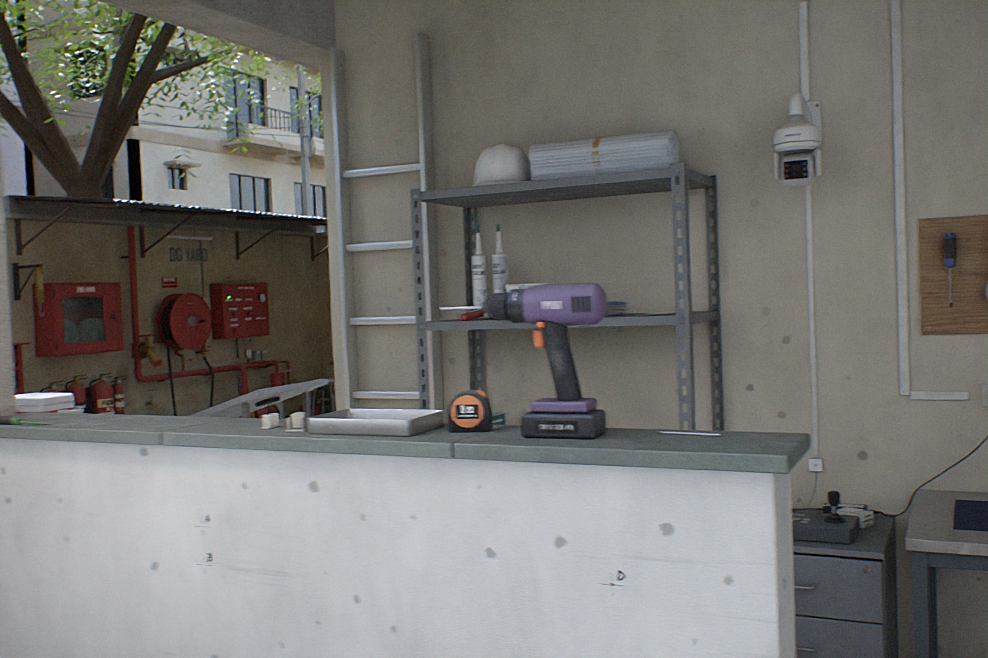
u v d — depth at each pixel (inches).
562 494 56.42
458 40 136.98
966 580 111.62
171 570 70.35
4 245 84.14
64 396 231.35
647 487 54.12
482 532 58.88
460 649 59.97
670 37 123.62
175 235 364.92
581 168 117.97
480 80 135.77
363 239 145.70
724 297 122.25
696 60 122.31
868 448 115.60
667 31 123.76
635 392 128.06
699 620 53.18
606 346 129.52
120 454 72.03
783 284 118.99
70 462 74.43
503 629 58.58
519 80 133.15
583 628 56.26
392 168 139.99
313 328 442.95
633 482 54.46
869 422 115.40
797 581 102.25
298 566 65.21
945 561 90.96
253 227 405.69
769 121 118.75
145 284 352.58
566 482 56.27
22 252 306.22
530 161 120.44
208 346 375.43
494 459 56.95
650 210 125.92
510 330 135.67
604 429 58.97
